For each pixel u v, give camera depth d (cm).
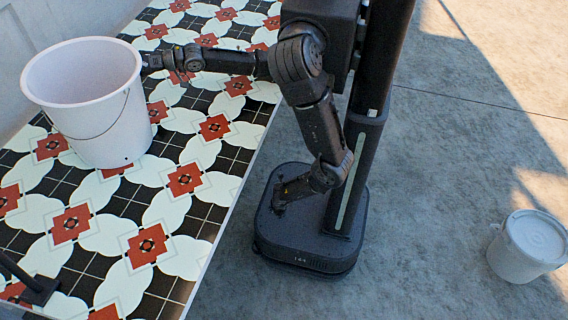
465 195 196.3
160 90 129.5
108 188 103.7
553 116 235.6
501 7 318.3
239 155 112.2
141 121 103.9
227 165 109.7
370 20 84.8
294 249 147.5
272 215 156.8
